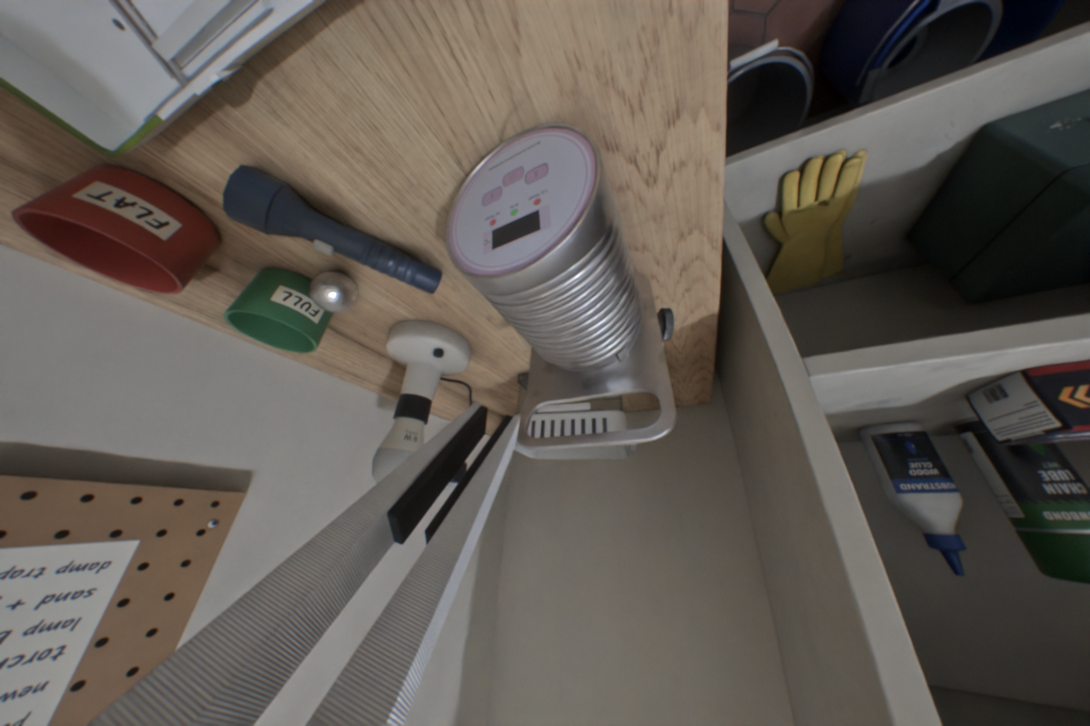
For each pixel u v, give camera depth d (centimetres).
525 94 14.0
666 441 56.9
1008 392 19.3
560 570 54.8
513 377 48.4
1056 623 25.9
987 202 29.9
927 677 28.7
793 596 26.6
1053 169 23.7
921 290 46.1
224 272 27.1
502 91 13.9
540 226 13.1
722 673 37.4
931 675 28.6
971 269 33.5
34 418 17.1
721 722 35.0
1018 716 22.8
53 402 17.9
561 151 13.8
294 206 18.0
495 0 10.9
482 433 6.9
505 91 13.9
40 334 17.8
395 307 31.9
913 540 34.3
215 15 10.0
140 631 18.3
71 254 17.7
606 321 17.2
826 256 47.4
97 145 13.5
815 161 33.4
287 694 26.0
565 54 12.4
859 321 49.1
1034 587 27.7
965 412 27.6
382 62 12.8
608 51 12.3
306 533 31.0
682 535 48.1
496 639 53.9
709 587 42.9
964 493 33.7
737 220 43.5
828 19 58.1
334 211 20.7
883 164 33.7
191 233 19.8
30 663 14.4
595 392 20.6
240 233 22.6
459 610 48.2
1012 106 26.7
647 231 21.4
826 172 34.5
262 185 16.6
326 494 33.8
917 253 45.5
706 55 12.1
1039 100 25.9
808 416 20.2
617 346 19.5
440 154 16.9
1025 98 25.9
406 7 11.1
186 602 20.6
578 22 11.4
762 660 36.1
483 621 52.7
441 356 34.7
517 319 16.9
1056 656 25.0
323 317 28.9
